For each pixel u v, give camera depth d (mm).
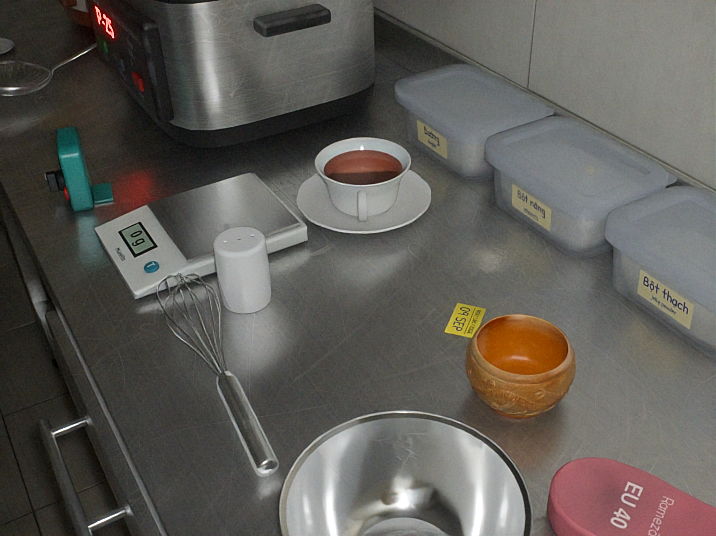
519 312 789
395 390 709
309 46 1017
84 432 1834
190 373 734
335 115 1093
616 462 602
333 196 908
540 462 642
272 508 614
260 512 612
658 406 686
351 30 1039
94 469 1748
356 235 902
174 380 727
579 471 598
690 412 679
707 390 699
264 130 1047
